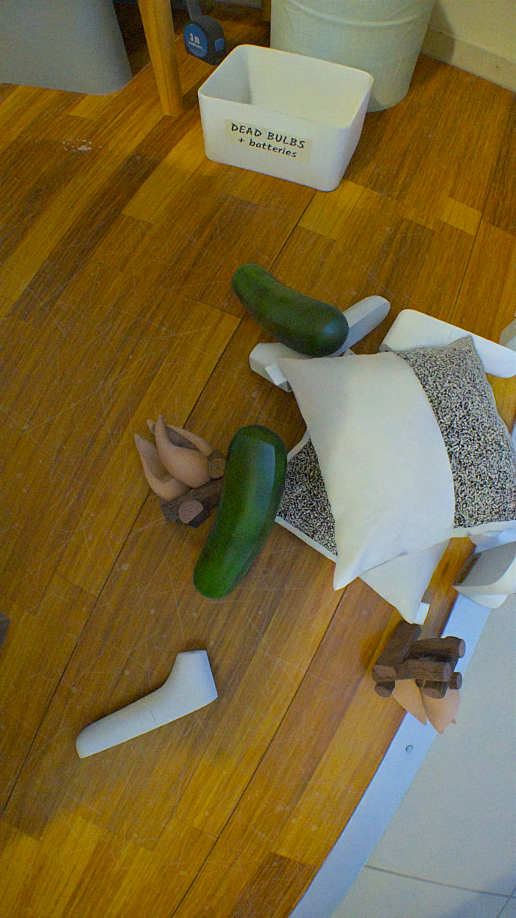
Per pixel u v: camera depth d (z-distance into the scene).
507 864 0.300
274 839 0.312
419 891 0.296
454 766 0.329
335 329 0.325
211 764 0.329
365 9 0.357
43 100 0.510
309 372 0.318
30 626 0.353
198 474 0.347
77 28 0.416
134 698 0.342
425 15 0.381
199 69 0.523
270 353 0.379
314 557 0.374
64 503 0.380
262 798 0.322
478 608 0.361
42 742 0.328
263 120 0.390
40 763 0.323
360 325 0.394
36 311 0.425
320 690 0.347
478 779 0.325
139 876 0.299
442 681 0.288
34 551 0.369
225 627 0.359
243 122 0.400
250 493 0.304
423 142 0.492
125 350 0.415
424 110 0.510
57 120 0.498
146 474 0.360
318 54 0.426
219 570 0.327
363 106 0.402
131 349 0.415
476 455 0.279
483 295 0.438
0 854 0.296
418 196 0.468
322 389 0.307
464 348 0.333
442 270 0.443
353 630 0.359
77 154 0.480
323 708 0.343
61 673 0.345
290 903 0.295
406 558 0.326
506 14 0.435
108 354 0.414
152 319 0.423
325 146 0.398
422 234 0.454
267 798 0.322
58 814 0.311
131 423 0.398
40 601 0.359
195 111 0.498
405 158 0.483
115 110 0.500
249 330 0.421
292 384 0.326
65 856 0.300
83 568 0.367
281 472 0.308
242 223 0.452
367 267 0.441
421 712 0.324
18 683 0.340
